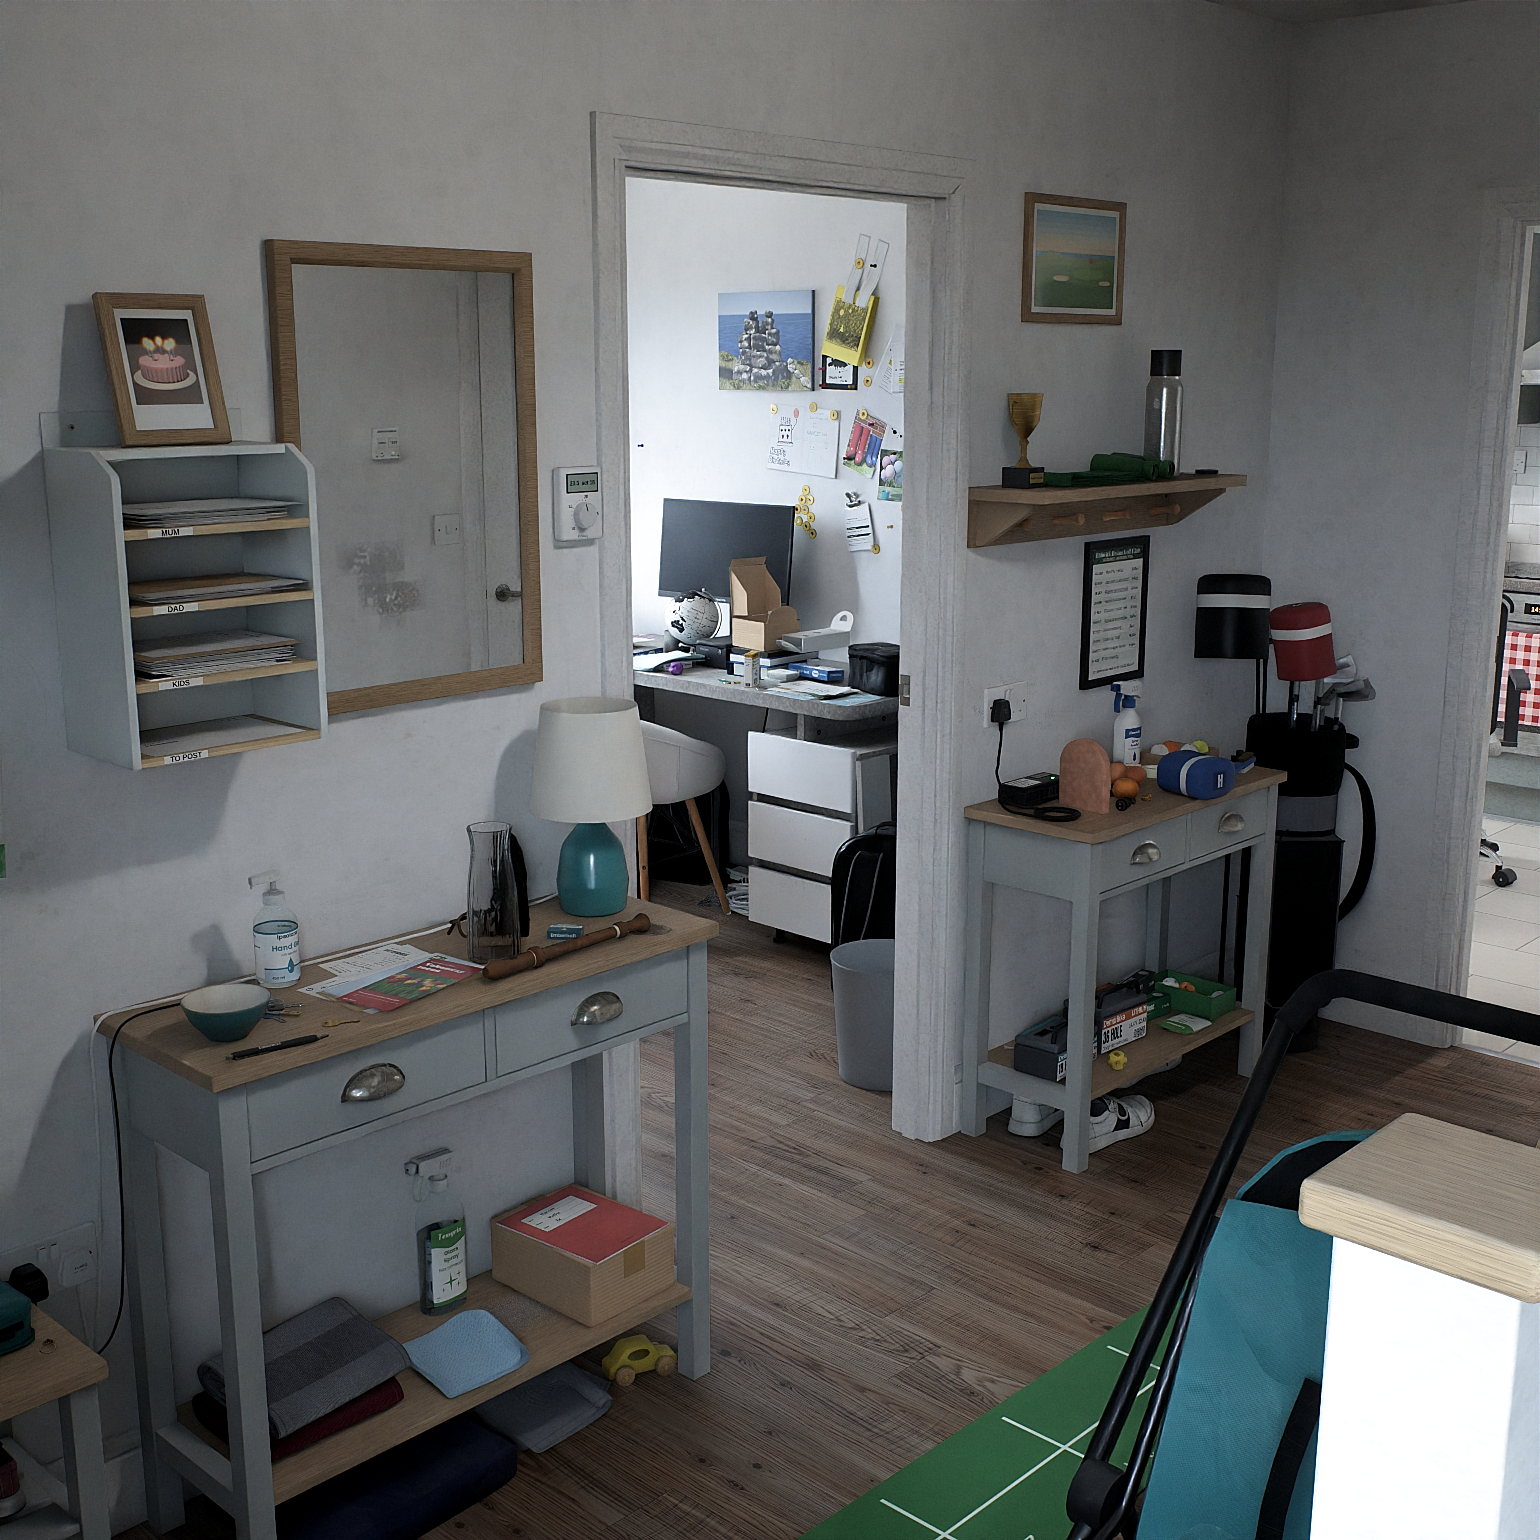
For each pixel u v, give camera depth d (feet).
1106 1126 13.075
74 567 7.692
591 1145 10.444
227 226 8.193
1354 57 14.196
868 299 17.828
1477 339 13.839
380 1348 8.830
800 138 10.649
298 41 8.304
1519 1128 13.411
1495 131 13.549
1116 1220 11.980
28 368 7.642
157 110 7.875
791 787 16.966
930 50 11.423
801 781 16.864
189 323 7.961
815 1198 12.297
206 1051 7.801
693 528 19.389
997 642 12.880
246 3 8.094
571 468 9.751
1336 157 14.425
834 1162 12.851
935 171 11.558
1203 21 13.569
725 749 20.352
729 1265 11.384
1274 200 14.689
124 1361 8.692
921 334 12.013
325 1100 8.029
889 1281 11.186
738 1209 12.137
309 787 8.956
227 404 8.327
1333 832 14.542
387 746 9.254
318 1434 8.497
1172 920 15.254
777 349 18.783
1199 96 13.681
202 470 8.266
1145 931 14.962
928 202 11.769
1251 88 14.188
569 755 9.387
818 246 18.262
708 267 19.357
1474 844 14.656
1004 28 11.913
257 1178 9.081
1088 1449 6.115
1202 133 13.786
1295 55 14.523
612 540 10.071
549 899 10.012
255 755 8.710
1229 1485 5.851
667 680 17.914
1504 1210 2.695
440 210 8.995
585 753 9.376
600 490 9.916
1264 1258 5.911
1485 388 13.858
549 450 9.718
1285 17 14.191
